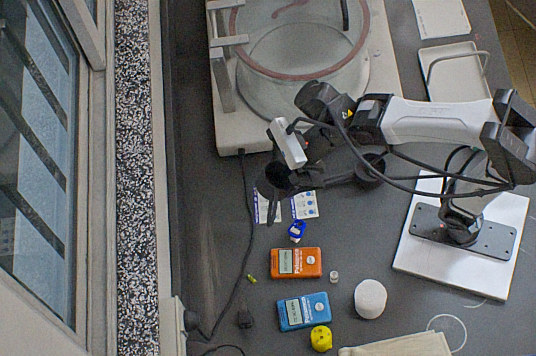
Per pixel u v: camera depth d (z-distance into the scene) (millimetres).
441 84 1697
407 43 1758
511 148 1130
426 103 1224
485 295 1476
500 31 2703
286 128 1320
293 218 1594
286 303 1494
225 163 1667
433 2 1797
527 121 1156
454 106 1191
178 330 1270
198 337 1505
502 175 1191
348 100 1317
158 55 1662
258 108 1635
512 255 1499
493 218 1535
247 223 1601
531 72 2619
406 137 1253
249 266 1559
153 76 1564
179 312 1295
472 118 1158
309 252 1537
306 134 1374
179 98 1751
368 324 1485
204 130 1708
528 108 1159
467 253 1509
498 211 1541
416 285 1509
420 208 1553
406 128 1232
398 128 1238
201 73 1775
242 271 1548
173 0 1871
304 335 1487
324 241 1567
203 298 1539
